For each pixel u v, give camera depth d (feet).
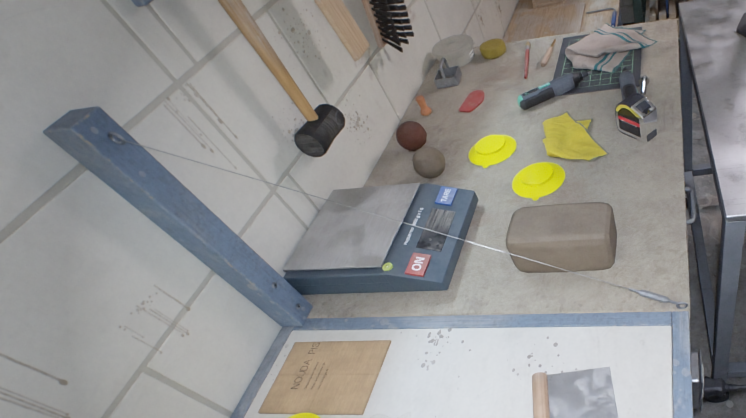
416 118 3.960
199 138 2.328
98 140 1.787
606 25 4.297
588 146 3.269
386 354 2.485
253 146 2.622
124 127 2.023
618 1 6.459
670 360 2.161
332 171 3.214
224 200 2.447
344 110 3.348
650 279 2.467
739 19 4.229
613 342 2.275
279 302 2.567
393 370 2.414
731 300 3.447
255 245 2.617
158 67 2.153
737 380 4.973
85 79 1.887
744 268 5.840
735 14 4.300
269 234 2.708
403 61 4.094
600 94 3.663
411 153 3.640
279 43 2.815
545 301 2.506
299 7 2.973
